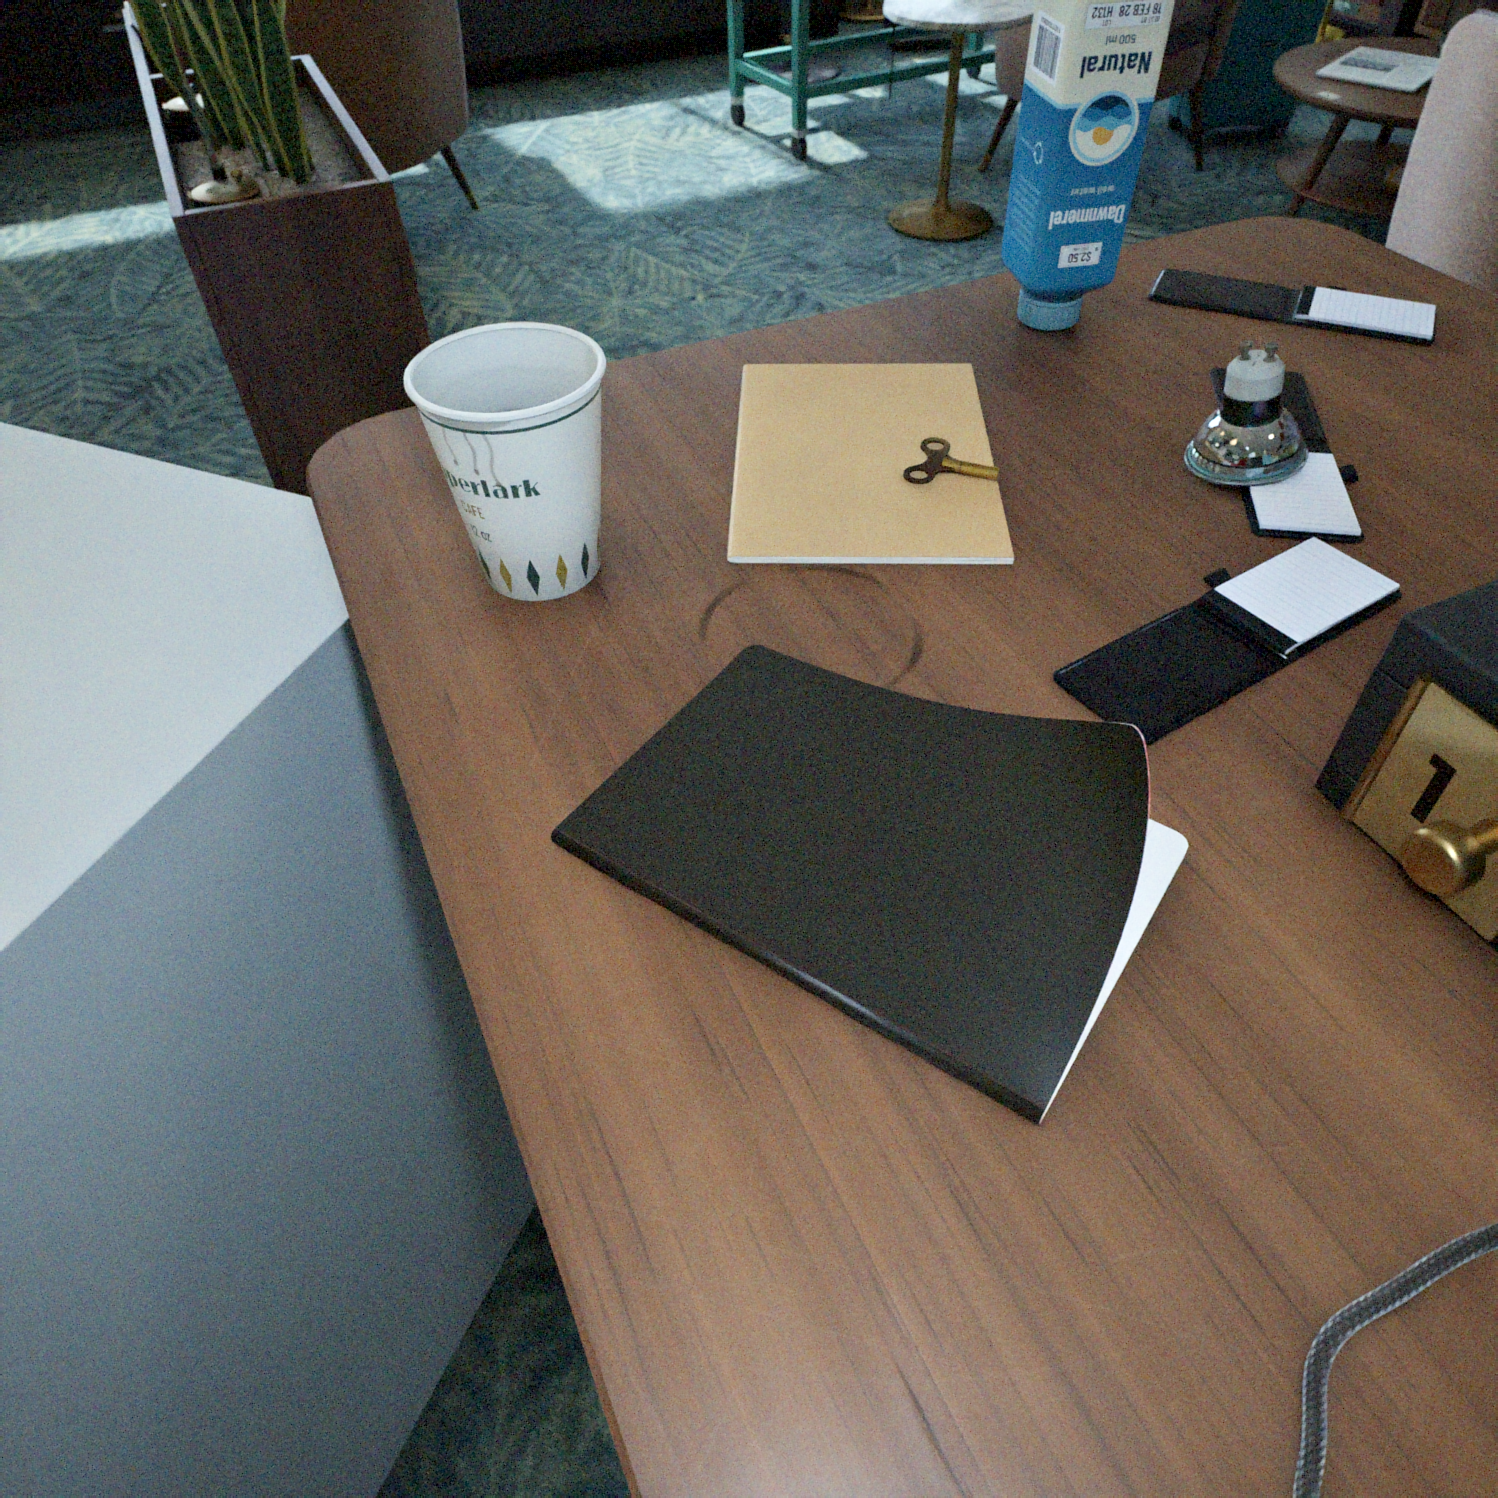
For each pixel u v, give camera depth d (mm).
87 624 676
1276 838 436
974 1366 307
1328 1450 292
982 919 397
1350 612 524
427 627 539
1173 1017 382
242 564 716
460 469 495
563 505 513
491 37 4129
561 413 477
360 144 1663
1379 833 423
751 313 2822
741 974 398
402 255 1623
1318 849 432
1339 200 2747
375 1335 961
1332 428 652
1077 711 489
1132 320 757
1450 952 398
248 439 2431
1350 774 434
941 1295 320
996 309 773
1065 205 677
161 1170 649
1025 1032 367
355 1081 822
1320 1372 299
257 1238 758
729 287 2934
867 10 4853
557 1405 1100
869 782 448
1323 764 464
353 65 2683
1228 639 518
